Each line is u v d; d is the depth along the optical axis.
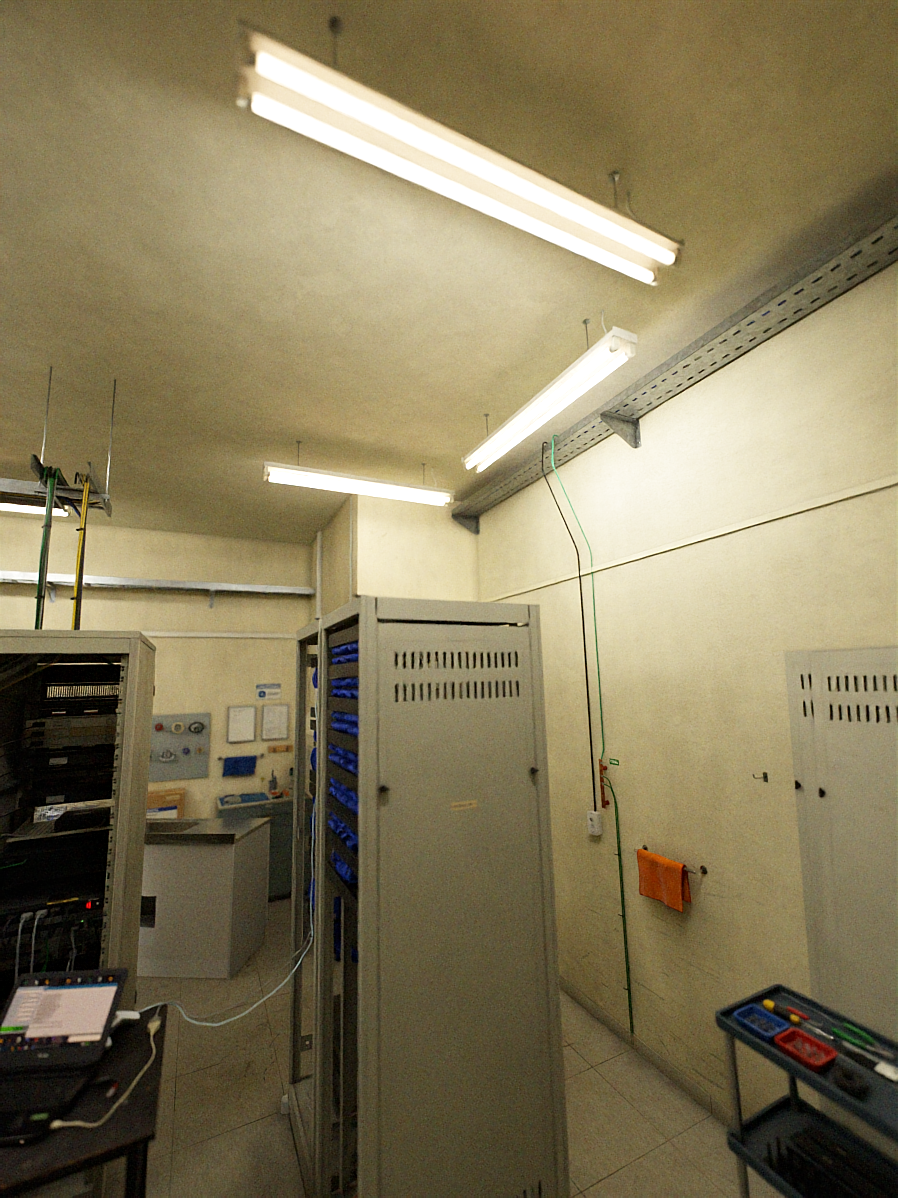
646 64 1.258
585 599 3.055
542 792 1.754
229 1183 1.937
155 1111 1.360
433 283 1.934
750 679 2.122
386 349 2.311
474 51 1.223
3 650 1.922
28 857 2.146
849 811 1.709
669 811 2.454
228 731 4.875
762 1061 2.012
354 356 2.354
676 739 2.435
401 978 1.459
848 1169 1.402
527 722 1.769
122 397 2.636
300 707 2.531
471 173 1.297
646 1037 2.518
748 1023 1.496
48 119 1.345
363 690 1.531
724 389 2.287
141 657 2.234
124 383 2.516
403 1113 1.409
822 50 1.239
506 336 2.244
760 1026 1.515
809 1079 1.308
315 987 1.897
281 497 4.102
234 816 4.379
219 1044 2.691
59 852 2.192
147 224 1.657
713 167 1.519
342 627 2.077
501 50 1.223
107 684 2.819
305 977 3.285
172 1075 2.484
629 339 1.959
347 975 1.888
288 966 3.418
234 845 3.404
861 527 1.787
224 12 1.140
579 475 3.153
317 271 1.863
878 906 1.599
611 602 2.860
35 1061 1.501
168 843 3.438
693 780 2.343
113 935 1.943
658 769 2.522
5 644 1.927
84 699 2.764
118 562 4.699
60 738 2.506
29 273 1.839
